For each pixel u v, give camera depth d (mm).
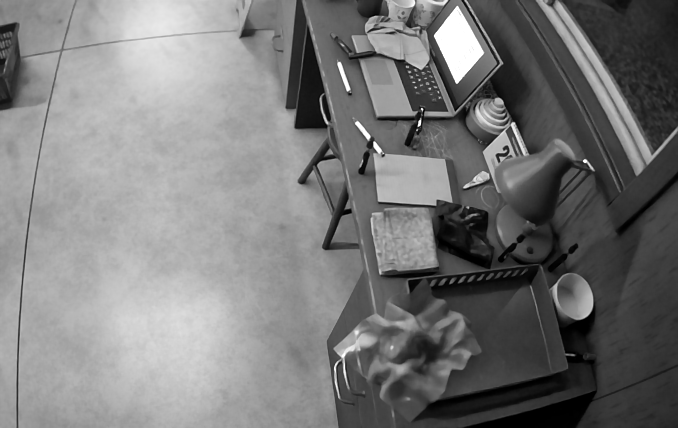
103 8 2579
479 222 1150
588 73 1004
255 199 2039
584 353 1022
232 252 1931
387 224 1116
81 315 1788
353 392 1241
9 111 2217
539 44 1090
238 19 2542
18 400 1625
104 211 1986
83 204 1997
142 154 2116
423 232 1106
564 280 1062
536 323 1050
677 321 723
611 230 934
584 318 986
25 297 1804
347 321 1392
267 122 2219
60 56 2405
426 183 1197
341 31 1446
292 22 1835
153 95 2271
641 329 836
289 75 2066
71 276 1854
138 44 2433
